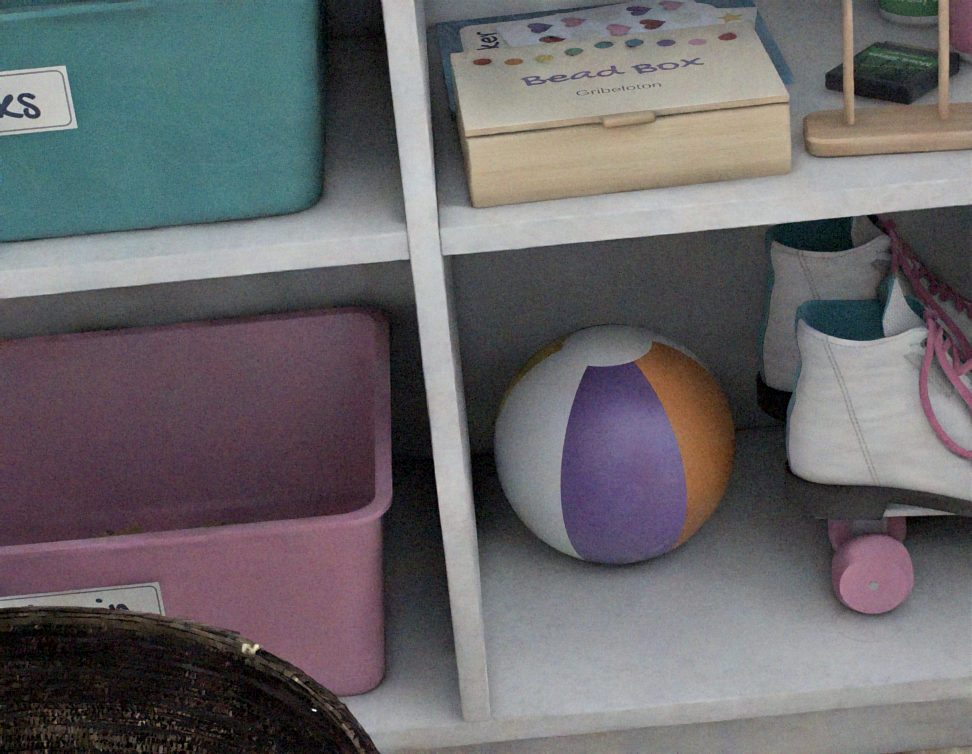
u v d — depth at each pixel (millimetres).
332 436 1797
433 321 1414
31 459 1796
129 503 1813
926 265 1797
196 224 1425
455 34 1658
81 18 1346
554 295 1797
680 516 1628
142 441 1794
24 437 1789
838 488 1584
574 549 1650
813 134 1433
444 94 1578
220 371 1773
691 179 1410
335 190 1452
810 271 1657
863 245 1654
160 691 1412
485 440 1852
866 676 1557
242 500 1814
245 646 1342
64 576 1519
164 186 1406
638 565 1698
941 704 1590
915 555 1678
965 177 1388
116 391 1777
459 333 1808
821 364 1550
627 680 1576
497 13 1692
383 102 1575
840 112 1459
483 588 1689
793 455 1594
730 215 1392
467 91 1439
